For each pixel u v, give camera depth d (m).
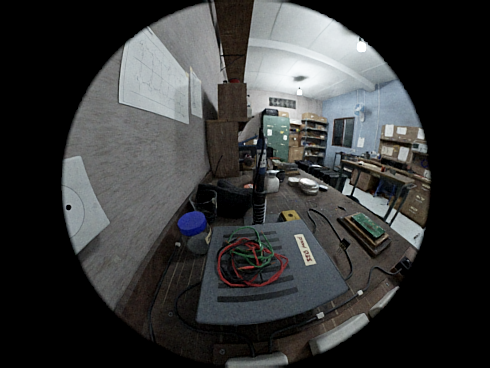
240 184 0.607
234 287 0.085
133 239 0.127
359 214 0.255
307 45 1.039
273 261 0.113
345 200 0.399
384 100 1.209
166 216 0.243
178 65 0.218
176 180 0.309
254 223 0.286
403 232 0.659
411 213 0.752
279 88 3.160
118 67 0.060
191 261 0.195
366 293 0.085
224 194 0.339
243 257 0.118
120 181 0.116
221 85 0.508
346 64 1.150
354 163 1.086
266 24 0.744
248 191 0.404
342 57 1.012
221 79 1.081
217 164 0.676
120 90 0.083
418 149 0.652
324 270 0.089
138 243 0.136
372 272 0.113
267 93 3.470
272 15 0.570
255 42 1.101
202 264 0.192
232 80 0.535
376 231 0.176
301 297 0.069
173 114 0.263
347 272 0.138
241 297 0.075
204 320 0.052
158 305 0.095
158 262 0.151
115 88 0.073
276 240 0.143
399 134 1.104
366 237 0.182
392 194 1.271
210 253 0.124
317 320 0.080
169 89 0.215
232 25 0.446
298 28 0.720
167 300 0.109
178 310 0.098
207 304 0.066
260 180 0.240
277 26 0.759
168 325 0.071
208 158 0.699
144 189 0.174
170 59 0.172
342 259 0.170
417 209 0.645
